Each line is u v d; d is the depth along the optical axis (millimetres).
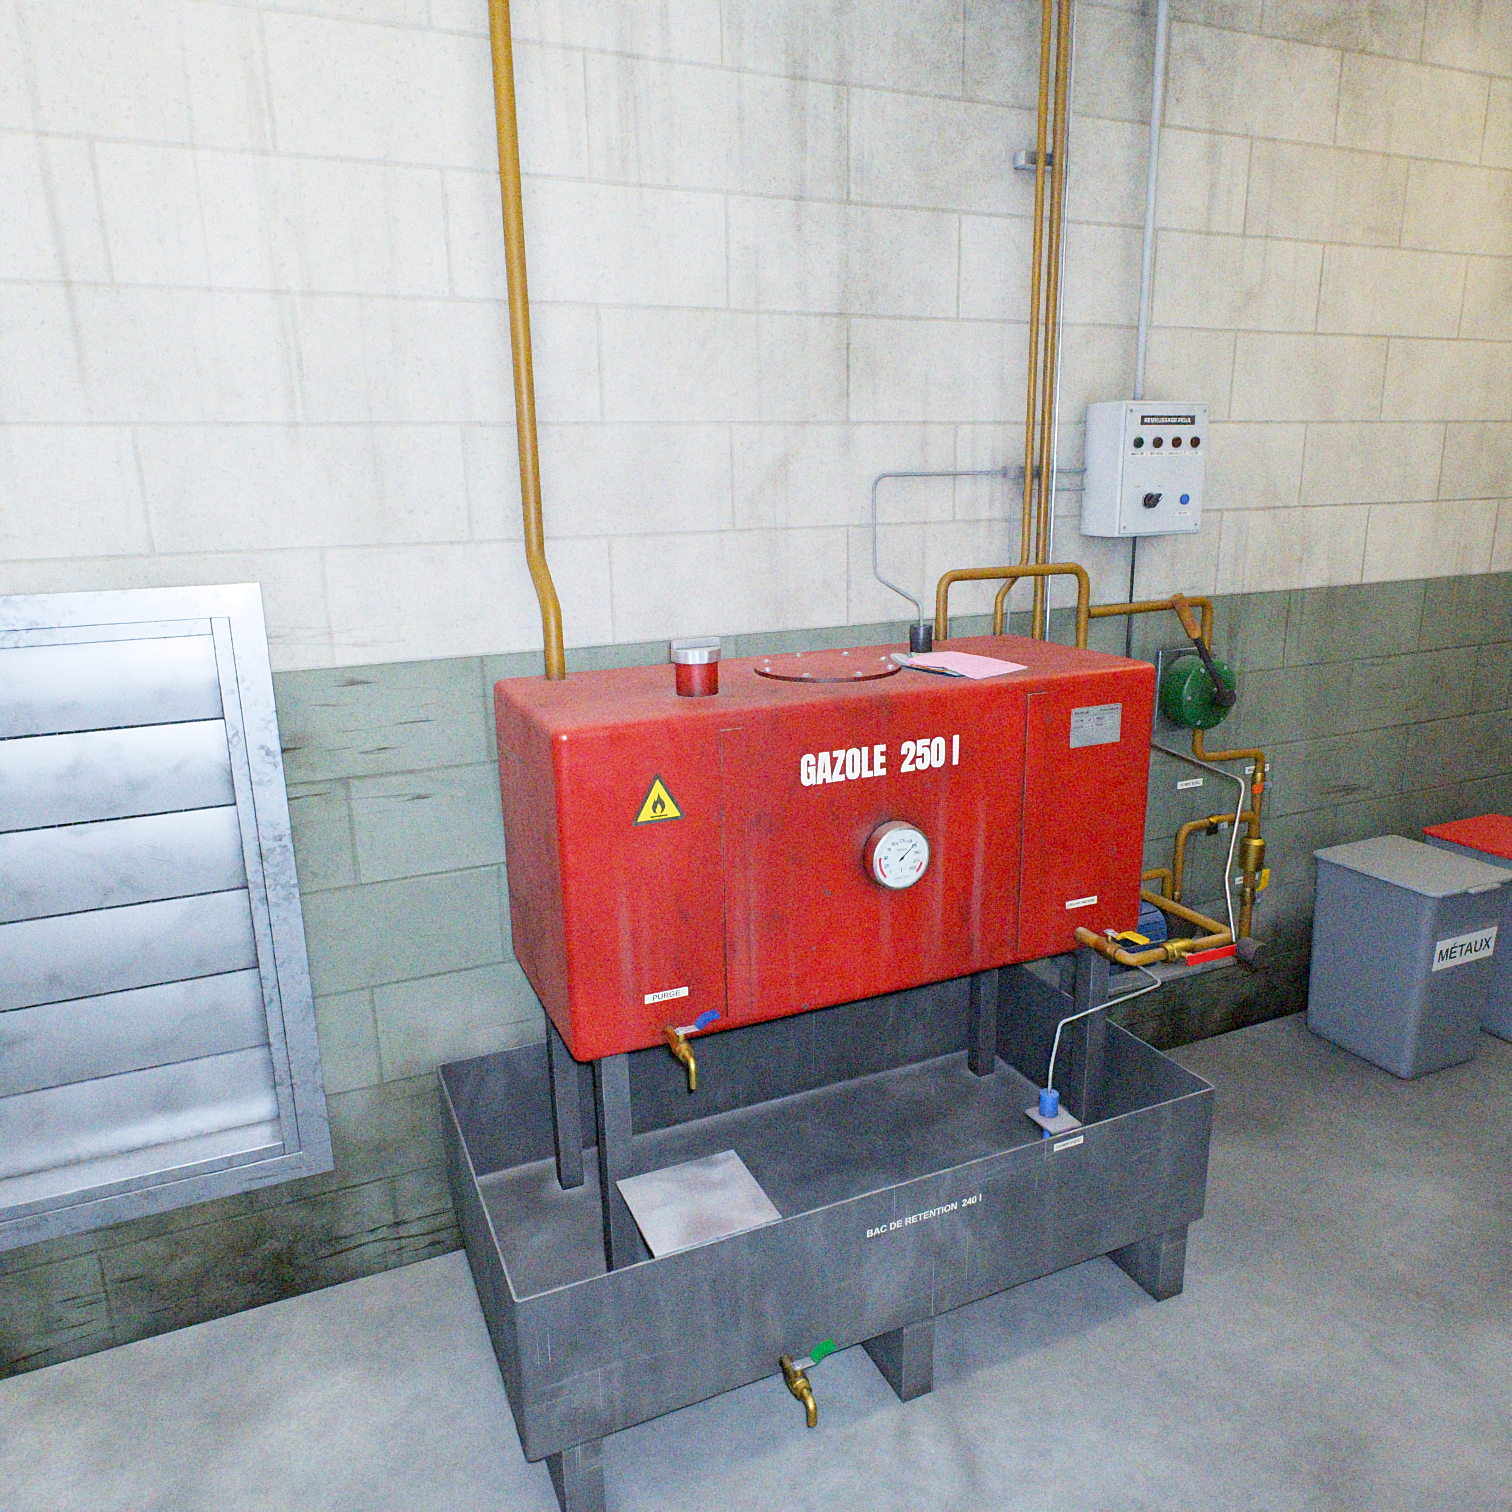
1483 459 2992
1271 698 2866
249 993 2076
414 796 2036
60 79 1608
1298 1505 1684
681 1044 1690
